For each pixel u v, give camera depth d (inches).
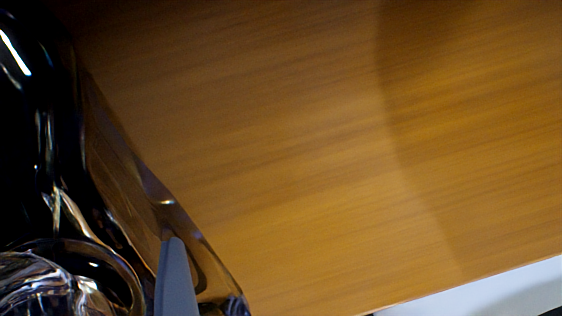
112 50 8.27
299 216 9.44
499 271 10.29
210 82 8.59
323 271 9.81
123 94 8.48
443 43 8.87
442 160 9.47
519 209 9.94
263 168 9.11
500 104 9.30
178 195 9.06
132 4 8.11
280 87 8.75
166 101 8.59
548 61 9.18
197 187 9.06
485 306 42.10
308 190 9.32
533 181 9.80
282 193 9.28
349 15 8.55
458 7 8.73
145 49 8.32
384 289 10.08
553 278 41.78
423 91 9.06
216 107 8.72
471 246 10.04
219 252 9.45
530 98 9.33
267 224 9.41
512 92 9.26
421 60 8.90
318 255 9.71
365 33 8.66
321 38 8.60
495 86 9.19
